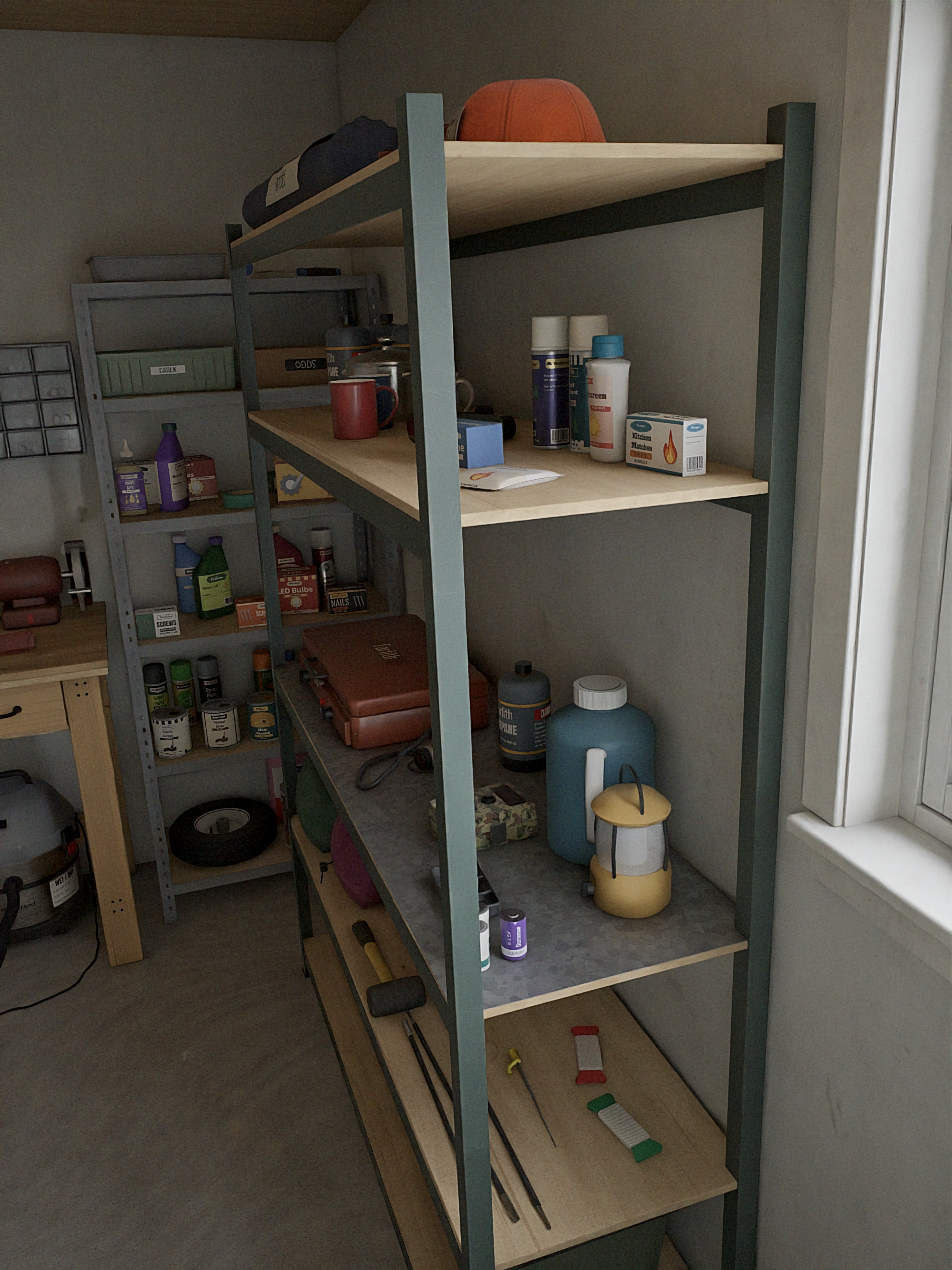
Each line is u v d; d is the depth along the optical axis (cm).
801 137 110.7
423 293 101.9
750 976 141.6
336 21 275.1
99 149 283.9
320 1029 260.3
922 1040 116.0
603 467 136.8
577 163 108.2
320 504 290.2
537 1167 156.6
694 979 166.1
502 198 140.7
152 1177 217.5
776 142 111.7
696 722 154.1
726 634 142.9
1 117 274.4
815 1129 138.9
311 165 157.3
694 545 147.7
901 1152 122.3
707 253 134.6
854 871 116.1
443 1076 174.7
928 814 120.9
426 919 148.1
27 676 255.3
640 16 142.0
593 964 136.5
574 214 165.9
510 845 167.3
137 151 287.0
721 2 124.6
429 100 97.2
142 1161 221.8
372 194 112.8
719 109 127.9
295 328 313.8
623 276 156.4
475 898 123.2
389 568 301.9
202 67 286.8
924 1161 118.5
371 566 342.2
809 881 132.4
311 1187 213.4
